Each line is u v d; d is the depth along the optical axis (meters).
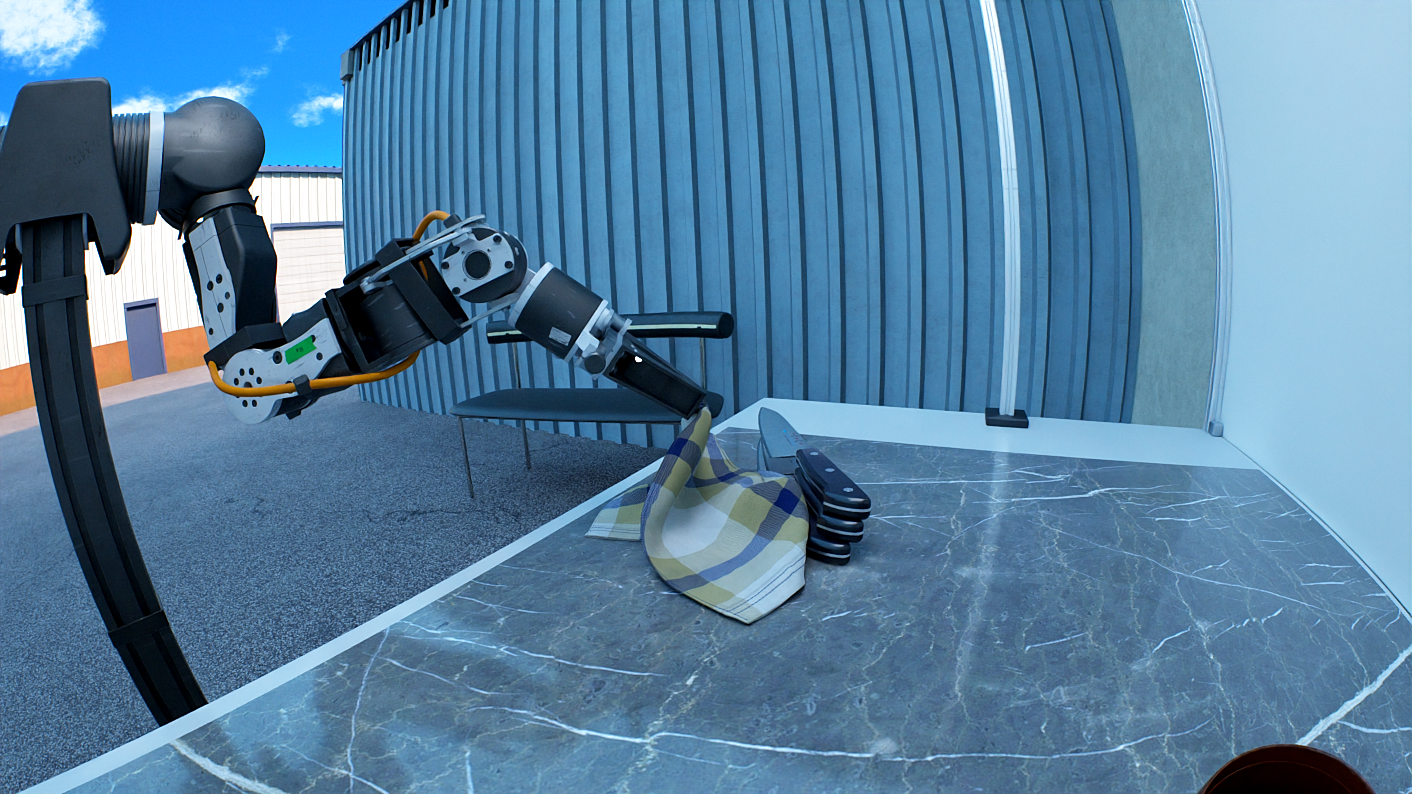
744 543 0.379
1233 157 0.412
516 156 3.409
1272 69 0.266
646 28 2.745
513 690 0.241
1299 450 0.304
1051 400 2.128
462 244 0.350
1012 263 0.613
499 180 3.539
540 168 3.346
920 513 0.419
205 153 0.297
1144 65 1.362
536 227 3.418
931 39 2.030
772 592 0.316
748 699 0.234
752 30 2.433
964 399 2.346
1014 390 0.640
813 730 0.209
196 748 0.153
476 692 0.238
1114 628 0.231
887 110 2.232
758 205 2.638
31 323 0.190
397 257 0.342
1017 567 0.317
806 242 2.587
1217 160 0.441
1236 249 0.445
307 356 0.335
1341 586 0.165
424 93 3.828
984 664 0.233
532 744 0.205
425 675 0.247
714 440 0.528
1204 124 0.990
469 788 0.176
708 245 2.861
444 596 0.327
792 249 2.600
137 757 0.130
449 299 0.409
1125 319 1.854
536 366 3.710
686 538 0.401
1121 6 1.412
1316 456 0.271
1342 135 0.181
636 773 0.191
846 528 0.349
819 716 0.218
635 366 0.400
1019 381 2.194
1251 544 0.260
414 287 0.352
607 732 0.215
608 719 0.224
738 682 0.247
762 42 2.443
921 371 2.407
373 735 0.197
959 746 0.184
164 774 0.128
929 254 2.297
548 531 0.432
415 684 0.238
